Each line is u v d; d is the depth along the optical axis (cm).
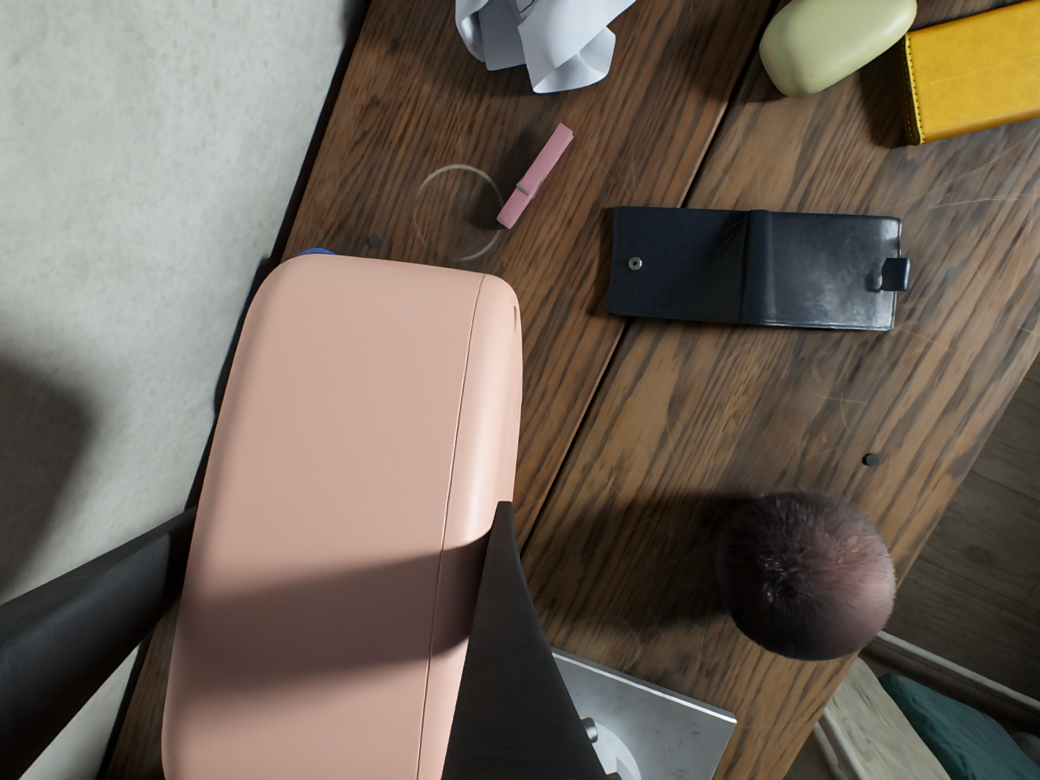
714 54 39.1
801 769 80.5
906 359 40.4
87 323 31.1
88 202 28.0
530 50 37.5
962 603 126.2
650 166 40.6
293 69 38.3
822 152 39.2
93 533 39.2
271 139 39.3
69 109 25.1
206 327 41.5
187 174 33.4
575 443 44.1
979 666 127.7
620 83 40.1
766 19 38.6
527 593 9.5
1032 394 118.8
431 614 11.0
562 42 36.3
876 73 38.1
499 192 42.0
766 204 40.1
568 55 36.6
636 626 45.4
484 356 12.4
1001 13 35.6
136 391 37.2
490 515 11.9
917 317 39.9
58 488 34.3
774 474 42.5
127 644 10.5
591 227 41.6
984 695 128.4
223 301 42.1
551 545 45.3
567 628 46.1
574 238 41.8
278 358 12.2
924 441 41.0
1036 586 123.9
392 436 11.7
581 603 45.7
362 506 11.4
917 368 40.4
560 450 44.1
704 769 45.2
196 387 43.5
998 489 122.1
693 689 45.6
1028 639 125.6
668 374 42.4
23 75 22.8
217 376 45.6
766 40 36.3
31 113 23.7
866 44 35.0
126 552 10.8
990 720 105.9
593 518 44.6
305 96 40.8
